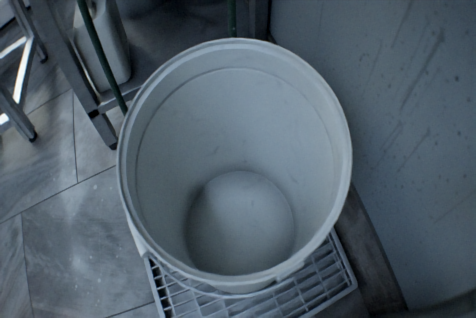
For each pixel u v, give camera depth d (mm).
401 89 352
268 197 699
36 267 639
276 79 474
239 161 694
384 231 490
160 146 487
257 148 643
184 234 650
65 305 605
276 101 511
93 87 682
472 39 212
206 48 444
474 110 238
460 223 294
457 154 280
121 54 617
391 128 399
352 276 618
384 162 441
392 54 347
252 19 690
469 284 285
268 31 738
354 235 596
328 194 411
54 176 761
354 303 628
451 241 316
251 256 641
